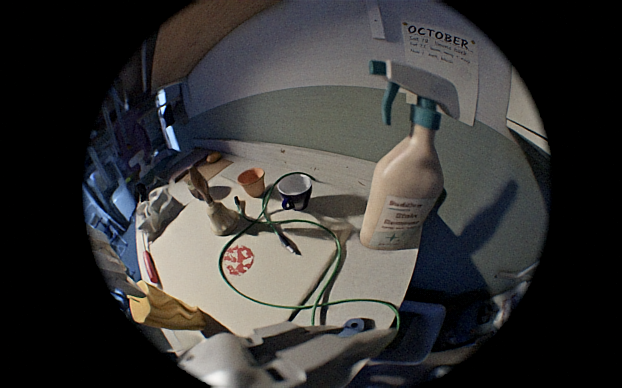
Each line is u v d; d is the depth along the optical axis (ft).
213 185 1.371
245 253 0.799
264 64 0.911
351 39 0.538
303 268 0.730
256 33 0.653
